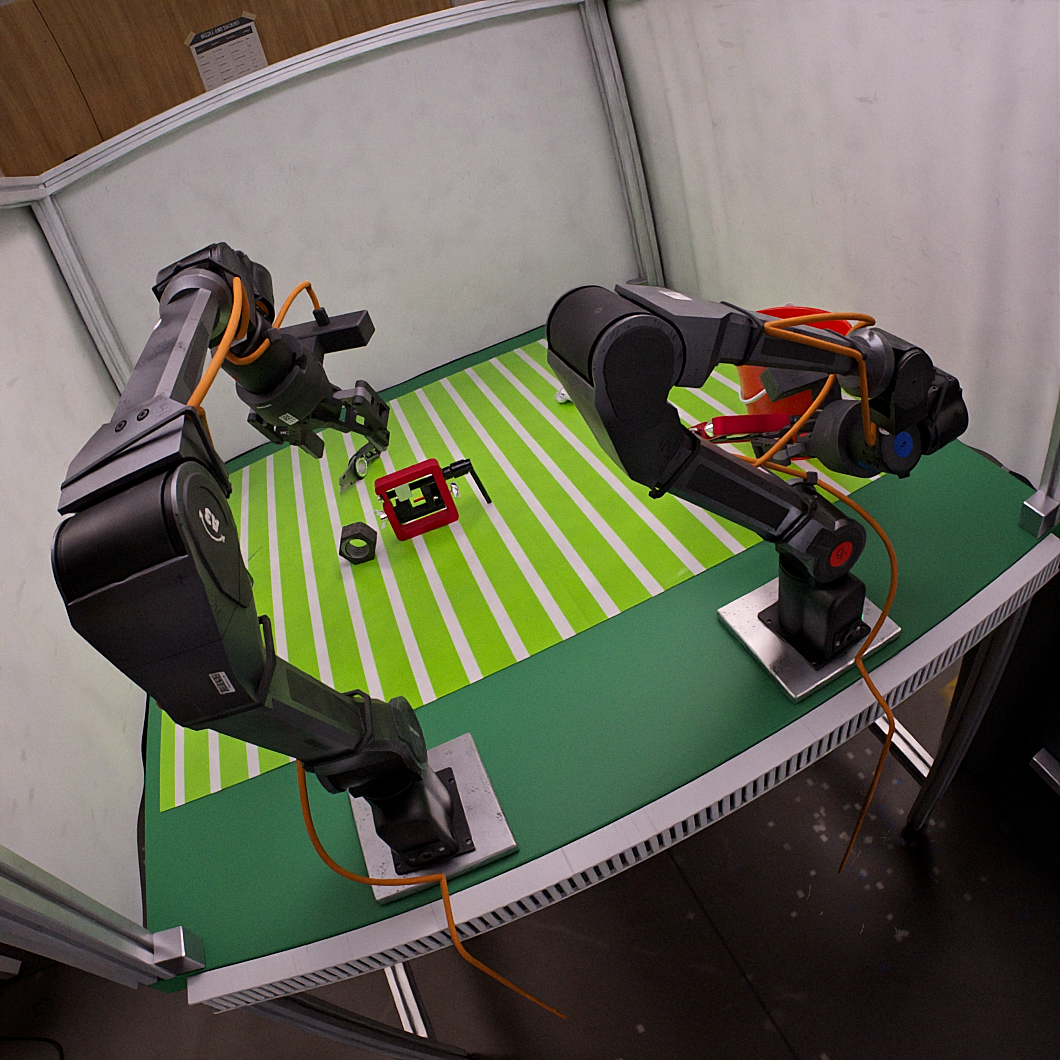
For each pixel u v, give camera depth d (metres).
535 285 1.400
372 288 1.269
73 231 0.956
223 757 0.694
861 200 0.789
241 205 1.080
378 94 1.062
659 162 1.227
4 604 0.548
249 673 0.293
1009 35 0.465
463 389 1.287
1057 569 0.644
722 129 0.981
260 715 0.311
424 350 1.386
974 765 1.232
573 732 0.629
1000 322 0.659
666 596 0.738
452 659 0.741
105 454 0.271
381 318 1.309
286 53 1.616
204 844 0.600
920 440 0.535
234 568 0.285
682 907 1.247
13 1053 1.156
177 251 1.072
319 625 0.842
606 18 1.075
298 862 0.569
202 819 0.628
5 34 1.293
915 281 0.766
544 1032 1.078
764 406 0.824
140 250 1.040
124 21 1.379
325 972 0.488
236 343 0.495
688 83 0.995
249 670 0.292
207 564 0.260
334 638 0.815
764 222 1.029
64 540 0.249
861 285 0.877
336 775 0.474
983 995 0.886
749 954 1.118
